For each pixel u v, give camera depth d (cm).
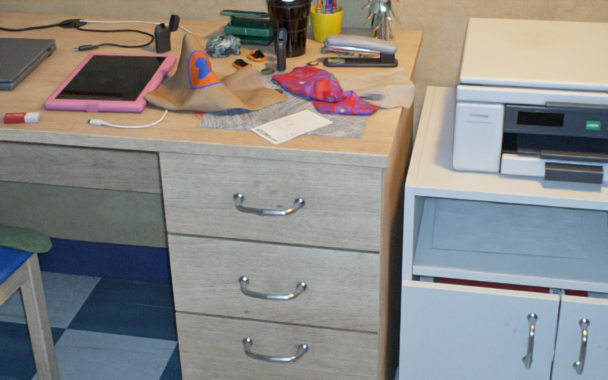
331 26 200.2
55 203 254.0
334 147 158.1
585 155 167.6
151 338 236.9
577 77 165.9
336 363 180.1
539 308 176.4
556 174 168.2
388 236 177.7
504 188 170.7
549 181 172.5
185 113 172.1
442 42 210.1
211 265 175.6
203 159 165.2
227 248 173.0
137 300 250.9
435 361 187.3
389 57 188.1
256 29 202.2
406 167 206.5
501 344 182.0
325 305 174.3
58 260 261.5
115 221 252.5
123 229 253.2
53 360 205.8
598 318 174.7
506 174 175.4
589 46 179.0
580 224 192.8
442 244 187.7
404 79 179.8
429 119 197.7
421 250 186.8
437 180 174.2
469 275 180.1
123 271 258.4
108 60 192.2
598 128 166.2
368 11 210.4
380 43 187.2
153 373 224.5
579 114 166.1
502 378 185.7
